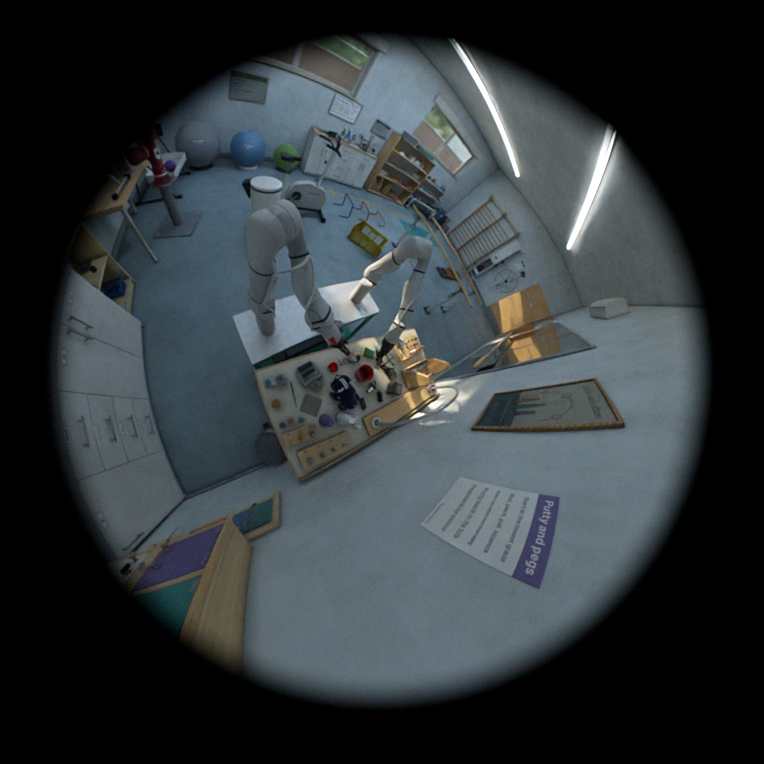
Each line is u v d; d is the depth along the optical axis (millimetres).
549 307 3432
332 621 123
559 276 2886
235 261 1275
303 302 414
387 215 3112
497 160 2221
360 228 2344
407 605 142
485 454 484
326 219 2082
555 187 1082
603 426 241
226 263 1215
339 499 536
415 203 4053
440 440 722
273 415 731
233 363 1192
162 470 566
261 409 1269
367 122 1412
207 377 1036
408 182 3160
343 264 2084
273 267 333
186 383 915
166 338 832
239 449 1082
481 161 2440
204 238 1054
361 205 2501
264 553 296
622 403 240
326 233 2027
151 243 662
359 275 2201
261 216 181
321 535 366
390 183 2892
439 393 1422
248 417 1190
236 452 1061
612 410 248
